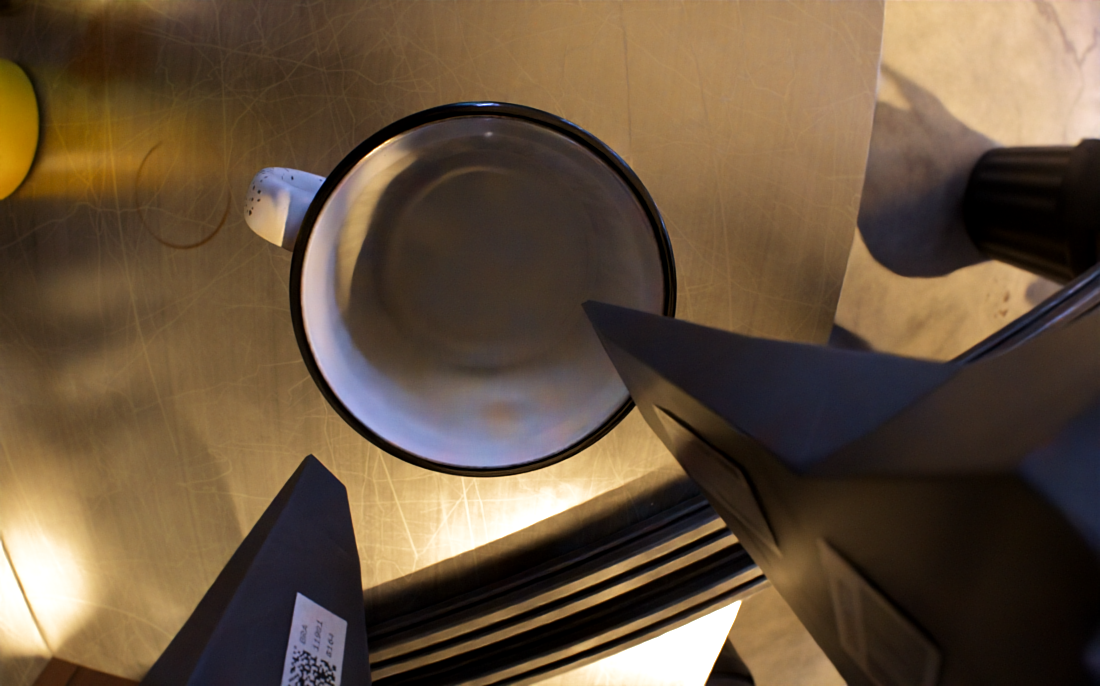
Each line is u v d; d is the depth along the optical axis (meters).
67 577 0.239
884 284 1.108
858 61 0.178
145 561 0.236
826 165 0.193
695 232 0.200
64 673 0.288
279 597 0.069
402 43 0.169
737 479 0.051
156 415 0.210
